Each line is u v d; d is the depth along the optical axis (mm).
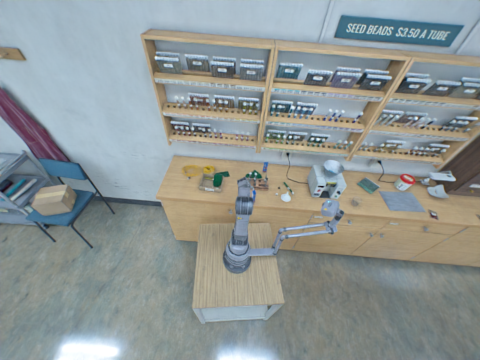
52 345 1592
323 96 1251
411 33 1088
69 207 1873
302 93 1242
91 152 1934
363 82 1181
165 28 1159
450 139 1409
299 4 1043
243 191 938
